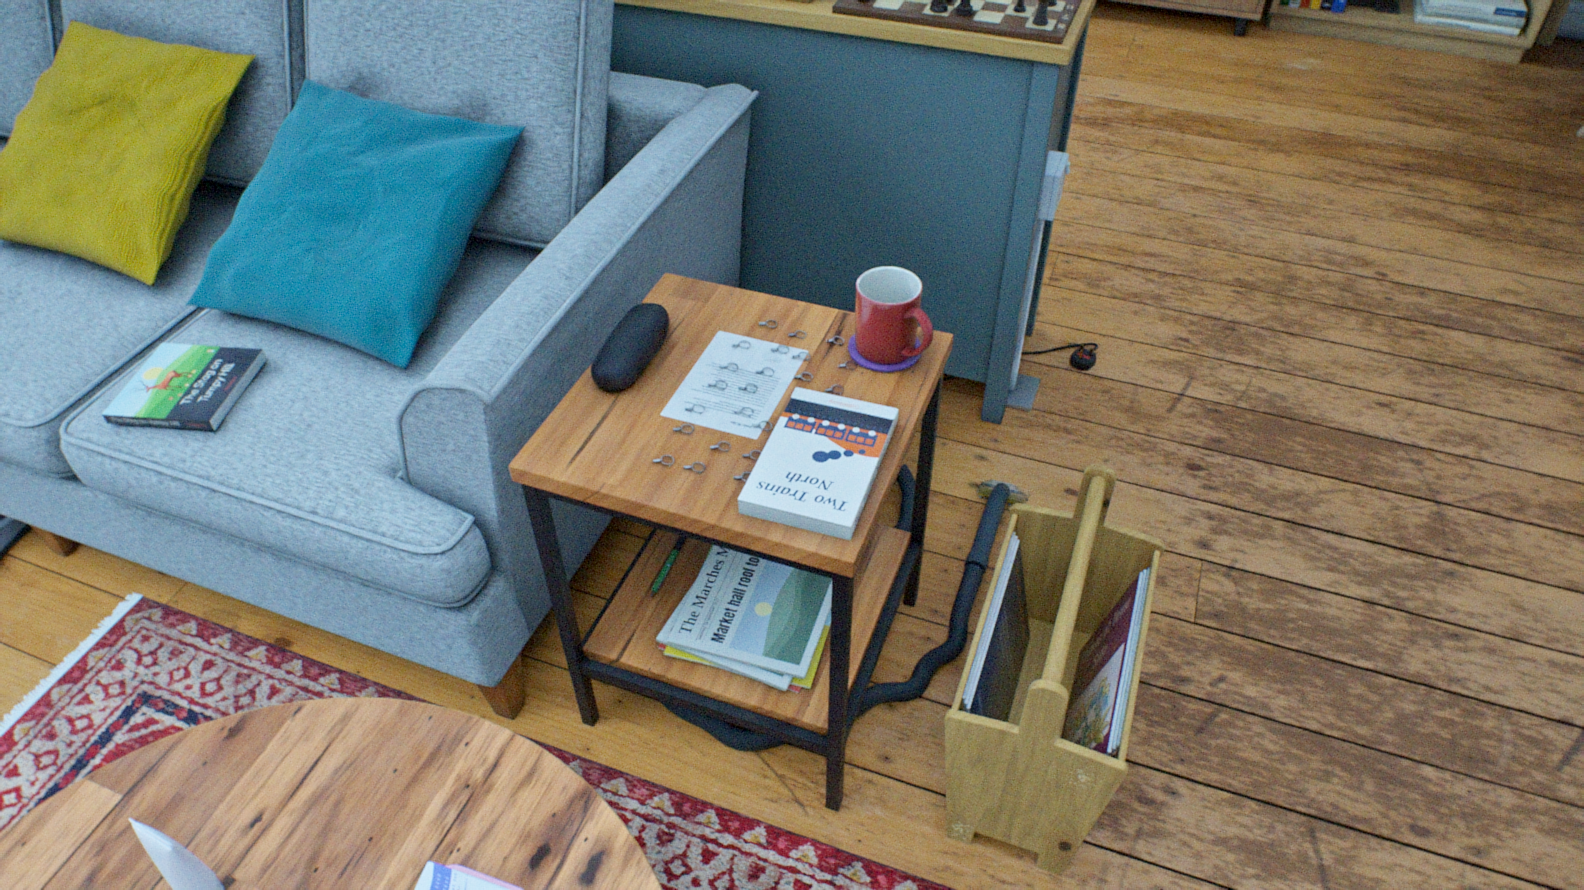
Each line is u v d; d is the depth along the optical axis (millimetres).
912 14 1628
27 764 1556
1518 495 1932
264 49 1749
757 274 2074
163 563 1641
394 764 1135
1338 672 1657
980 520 1811
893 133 1774
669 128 1675
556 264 1386
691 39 1796
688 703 1452
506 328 1287
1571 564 1810
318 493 1370
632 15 1806
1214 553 1840
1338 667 1664
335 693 1644
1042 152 1692
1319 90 3164
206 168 1877
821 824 1487
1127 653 1373
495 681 1501
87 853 1062
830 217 1927
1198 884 1415
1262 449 2029
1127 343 2273
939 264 1908
